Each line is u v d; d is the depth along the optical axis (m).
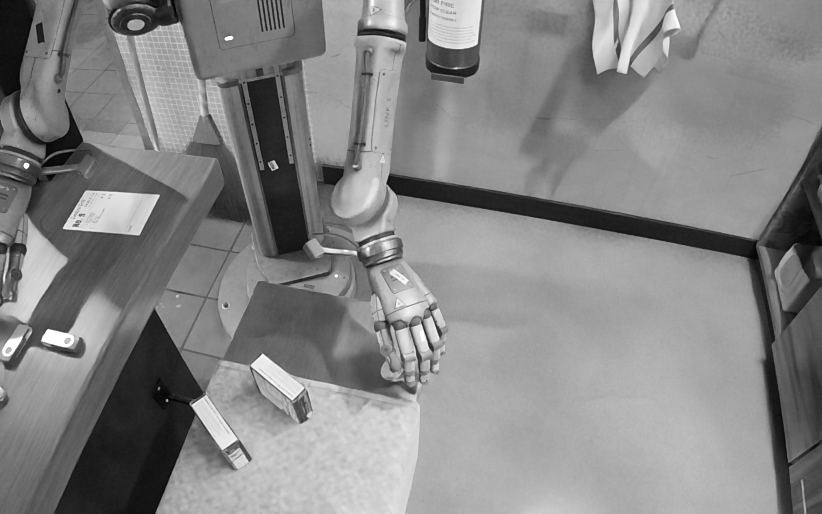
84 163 0.679
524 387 1.647
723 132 1.620
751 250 1.933
